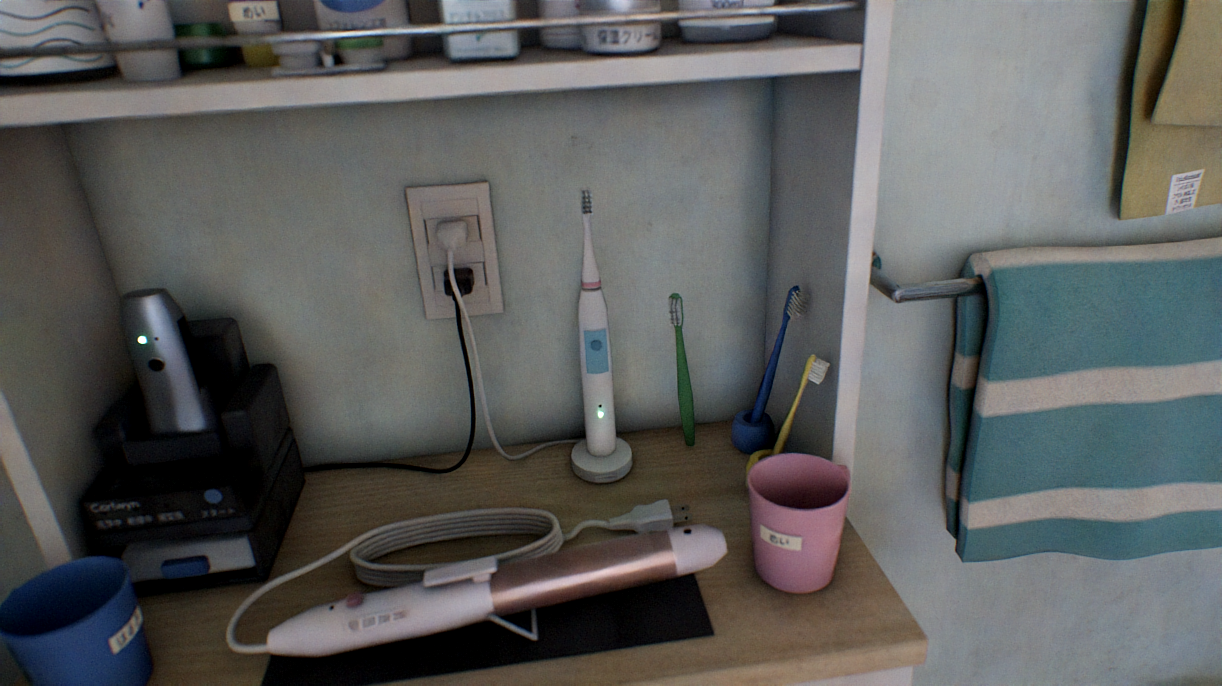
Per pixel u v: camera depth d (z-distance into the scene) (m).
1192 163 0.744
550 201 0.729
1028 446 0.773
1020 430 0.763
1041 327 0.714
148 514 0.605
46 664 0.496
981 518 0.806
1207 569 1.056
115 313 0.696
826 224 0.623
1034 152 0.778
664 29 0.674
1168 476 0.806
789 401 0.758
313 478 0.783
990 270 0.713
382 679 0.546
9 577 0.806
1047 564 1.010
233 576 0.644
